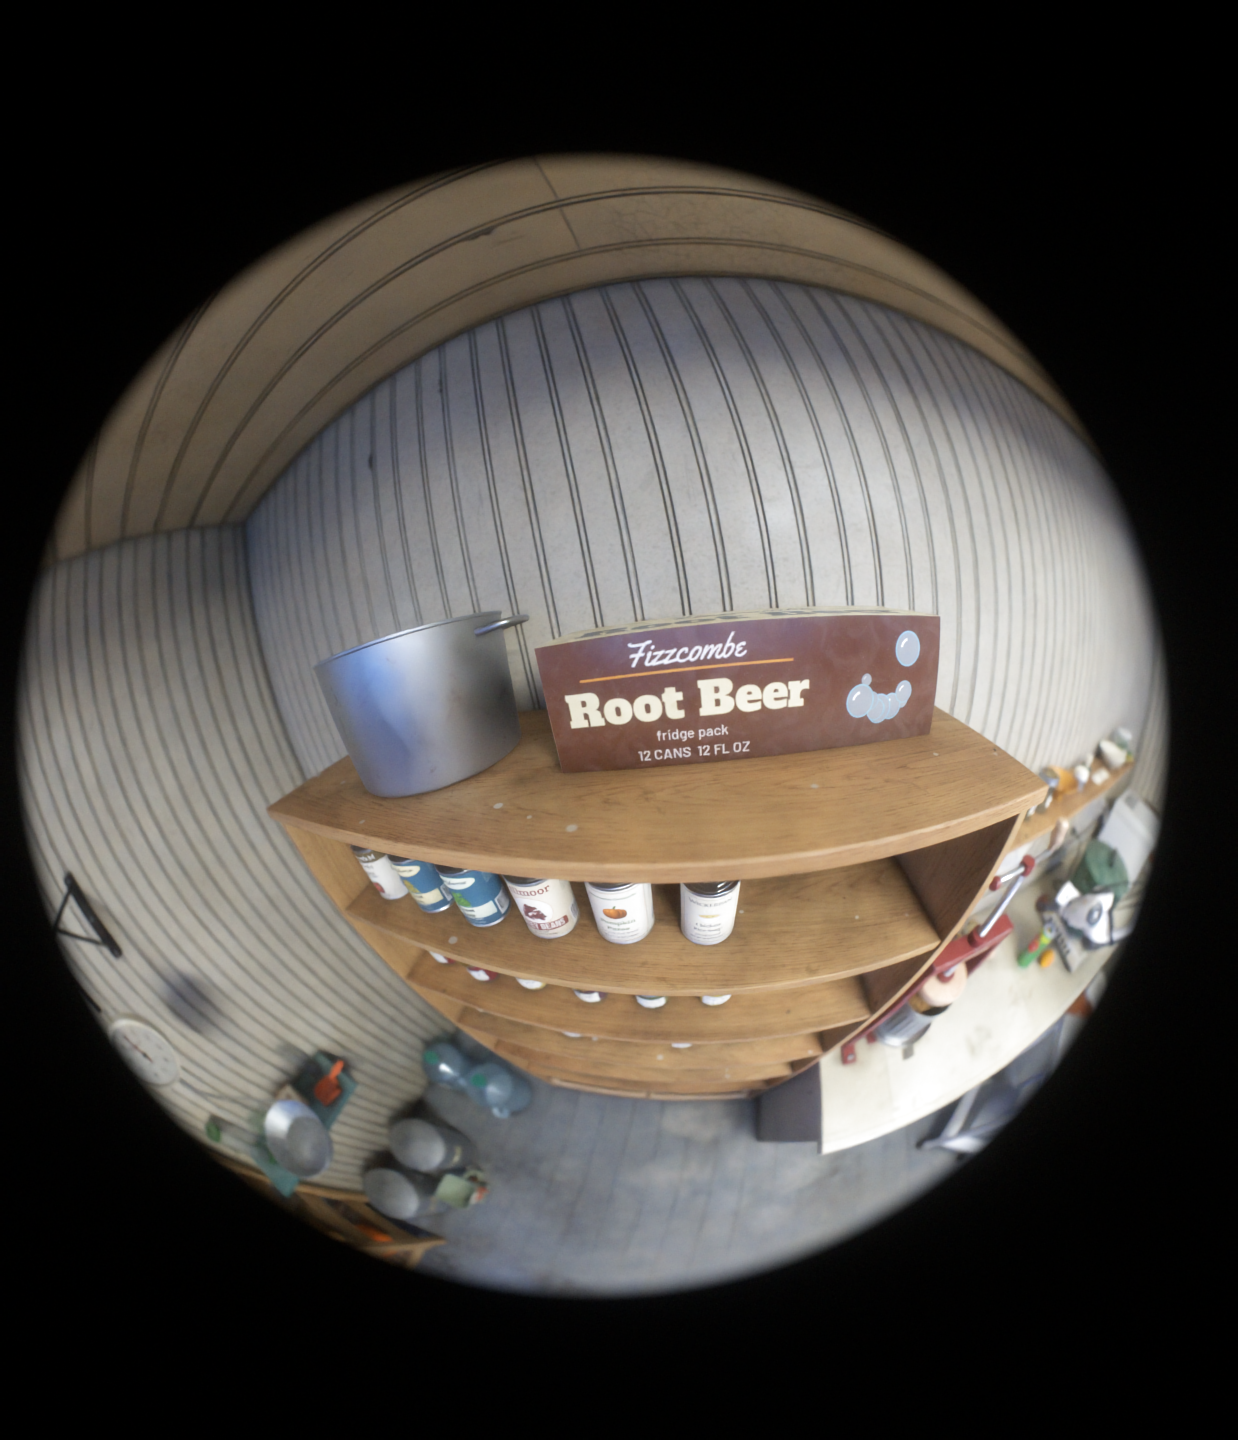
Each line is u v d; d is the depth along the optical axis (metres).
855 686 0.236
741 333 0.235
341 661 0.261
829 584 0.390
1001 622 0.281
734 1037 0.338
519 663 0.553
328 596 0.593
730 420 0.326
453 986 0.503
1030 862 0.151
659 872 0.189
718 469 0.366
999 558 0.236
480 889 0.387
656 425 0.356
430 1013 1.162
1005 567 0.235
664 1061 0.467
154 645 0.327
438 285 0.145
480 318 0.268
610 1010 0.439
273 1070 0.295
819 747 0.264
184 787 0.434
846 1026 0.324
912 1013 0.275
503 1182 0.389
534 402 0.367
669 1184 0.364
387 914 0.428
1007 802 0.110
